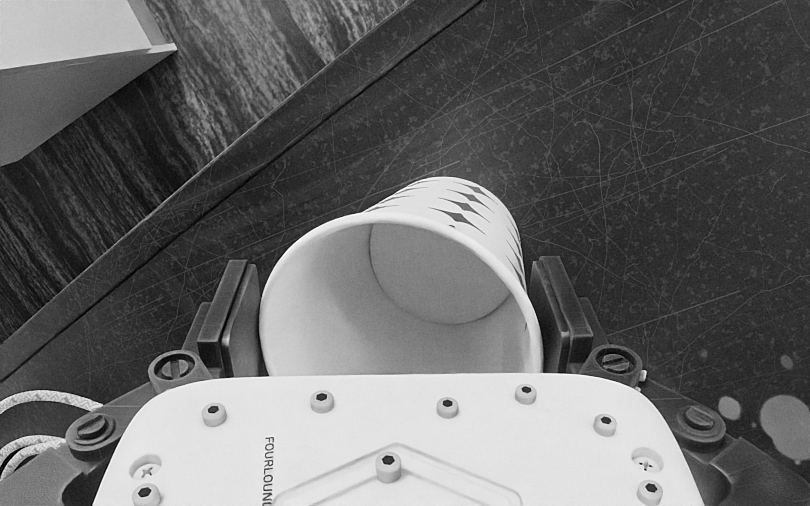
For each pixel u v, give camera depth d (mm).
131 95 1177
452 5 218
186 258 281
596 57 213
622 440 107
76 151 1250
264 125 250
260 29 1075
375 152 244
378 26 227
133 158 1224
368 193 250
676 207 224
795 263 221
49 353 324
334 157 248
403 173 244
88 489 130
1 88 799
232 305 164
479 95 227
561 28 213
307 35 1061
